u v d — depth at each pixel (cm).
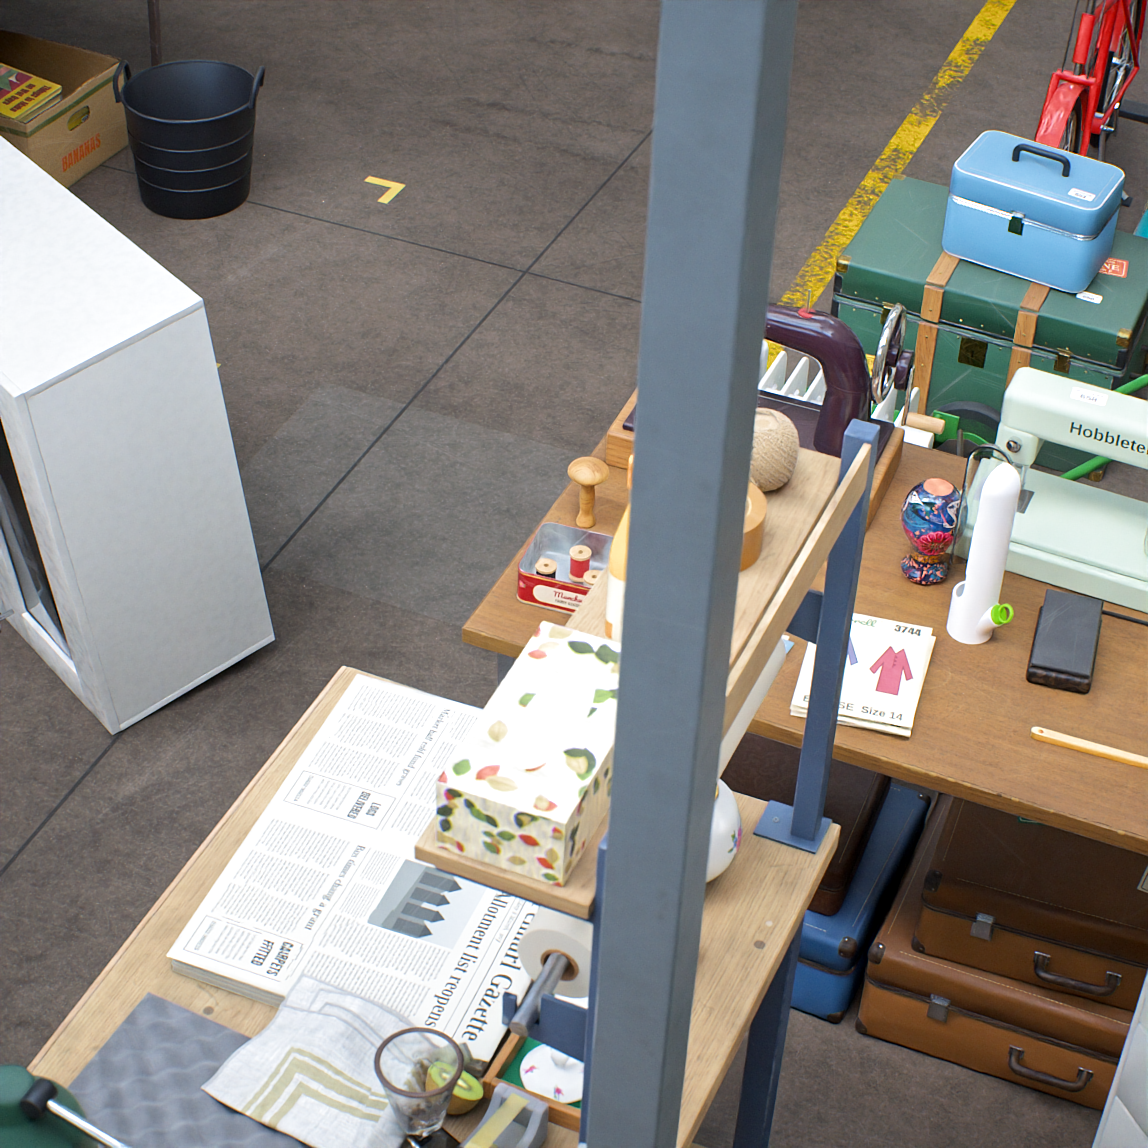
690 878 162.5
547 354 498.3
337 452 466.6
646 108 592.0
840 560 240.0
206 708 404.6
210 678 410.9
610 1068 175.9
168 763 393.1
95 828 379.9
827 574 241.7
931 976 338.6
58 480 360.2
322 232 535.4
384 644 420.4
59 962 356.2
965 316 460.3
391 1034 222.3
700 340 133.8
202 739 398.3
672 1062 175.7
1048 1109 341.5
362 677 279.8
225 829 262.7
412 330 503.6
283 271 521.0
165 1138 225.5
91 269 369.1
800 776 259.8
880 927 345.2
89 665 387.0
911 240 472.8
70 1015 239.8
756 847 264.3
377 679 284.4
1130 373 469.0
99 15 625.6
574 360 496.9
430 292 516.3
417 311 509.8
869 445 229.9
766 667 238.0
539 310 512.2
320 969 242.7
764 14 120.2
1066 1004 333.5
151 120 519.0
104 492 368.0
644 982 168.4
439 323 506.2
